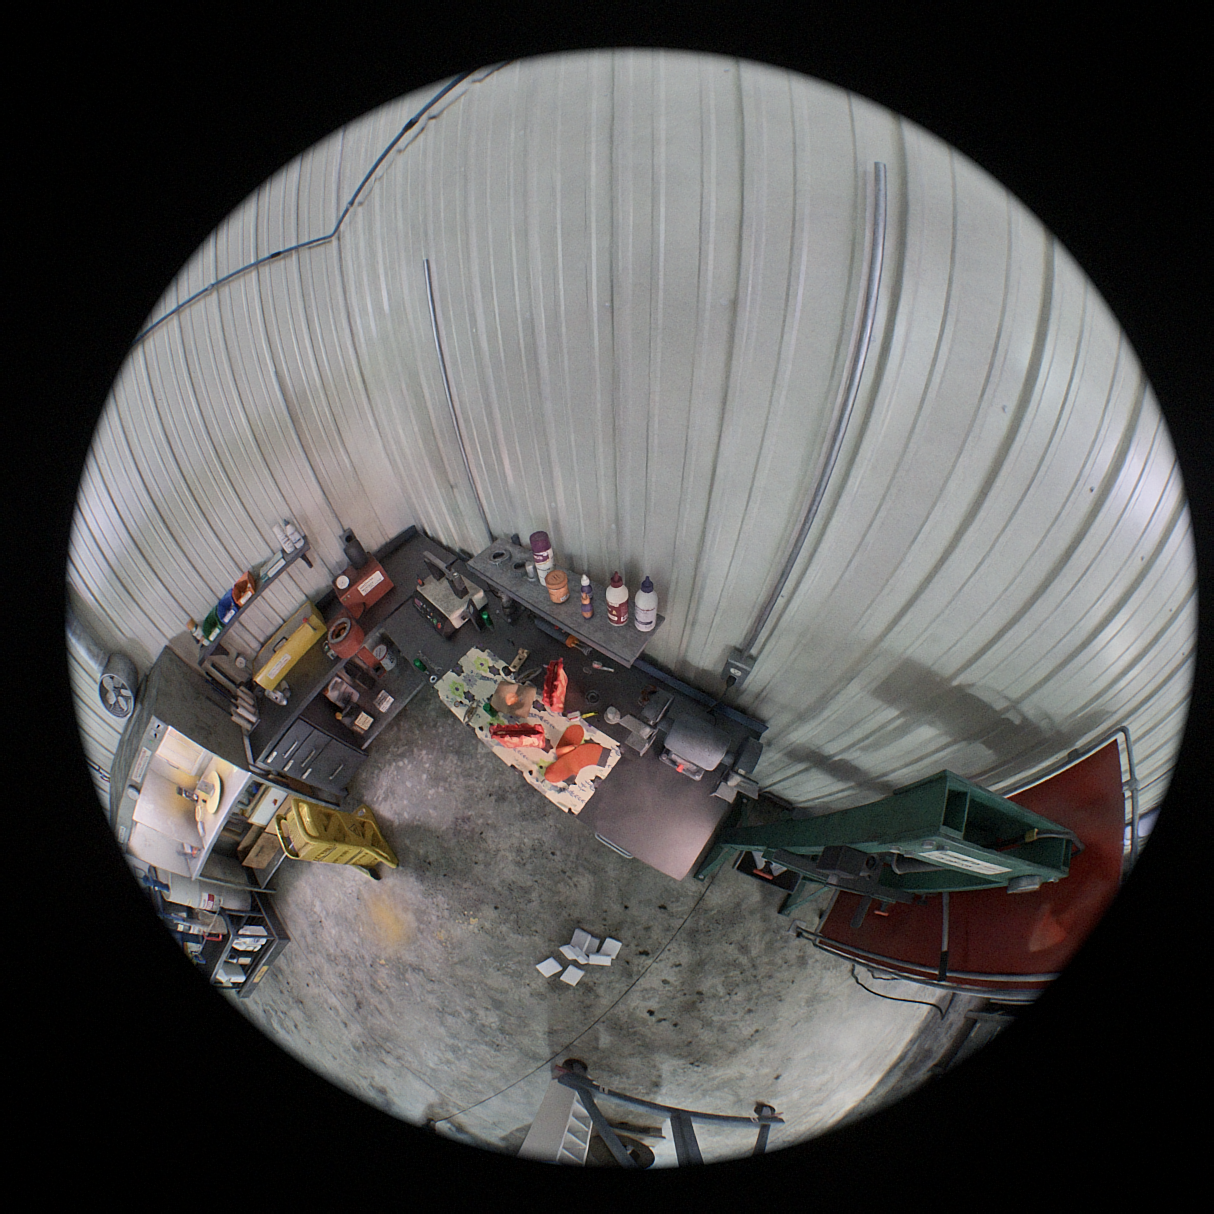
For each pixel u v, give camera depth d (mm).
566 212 292
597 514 922
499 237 370
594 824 917
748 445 540
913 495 396
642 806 962
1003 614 359
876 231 117
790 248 228
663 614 1068
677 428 598
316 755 1214
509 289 494
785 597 730
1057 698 279
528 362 651
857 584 583
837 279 232
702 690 1259
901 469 382
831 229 165
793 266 250
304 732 1123
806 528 543
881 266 160
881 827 405
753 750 835
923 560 449
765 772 1475
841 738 934
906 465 372
